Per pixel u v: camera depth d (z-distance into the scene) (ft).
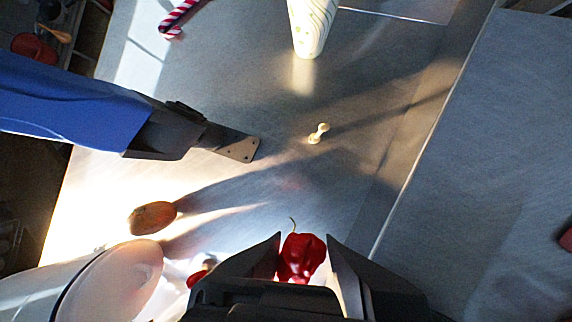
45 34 3.687
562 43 0.693
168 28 0.915
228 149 0.865
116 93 0.332
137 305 0.716
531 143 0.722
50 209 2.928
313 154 0.844
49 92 0.256
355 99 0.807
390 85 0.784
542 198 0.726
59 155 2.962
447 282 0.790
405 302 0.165
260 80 0.862
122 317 0.649
